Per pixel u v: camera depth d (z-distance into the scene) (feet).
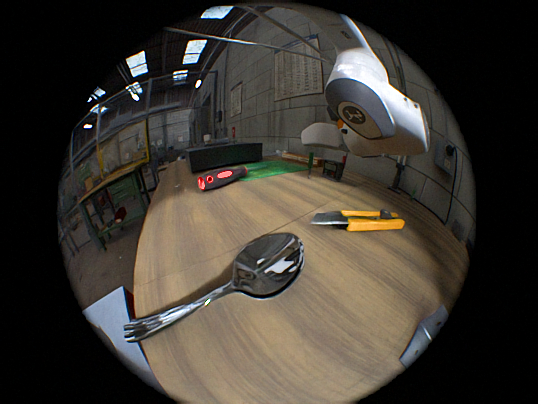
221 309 0.255
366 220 0.493
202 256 0.400
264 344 0.184
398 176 1.012
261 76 2.264
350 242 0.456
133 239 3.927
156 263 0.339
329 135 0.756
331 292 0.292
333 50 0.731
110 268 2.183
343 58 0.214
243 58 2.309
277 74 1.886
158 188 1.007
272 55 1.621
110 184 2.499
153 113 20.532
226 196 0.802
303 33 0.691
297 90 1.793
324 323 0.218
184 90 22.414
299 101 1.917
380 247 0.411
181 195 0.833
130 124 2.720
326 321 0.221
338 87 0.286
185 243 0.444
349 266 0.360
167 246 0.418
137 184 3.479
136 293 0.213
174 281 0.299
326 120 1.707
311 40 0.771
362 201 0.784
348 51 0.172
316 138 0.778
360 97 0.254
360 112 0.316
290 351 0.166
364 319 0.195
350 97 0.282
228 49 2.518
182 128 28.957
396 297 0.207
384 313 0.183
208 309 0.249
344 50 0.182
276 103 2.370
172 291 0.268
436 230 0.409
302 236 0.499
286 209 0.673
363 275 0.319
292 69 1.564
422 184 0.791
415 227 0.491
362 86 0.216
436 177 0.547
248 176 1.135
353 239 0.470
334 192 0.893
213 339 0.181
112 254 2.780
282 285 0.254
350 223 0.486
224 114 4.568
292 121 2.272
